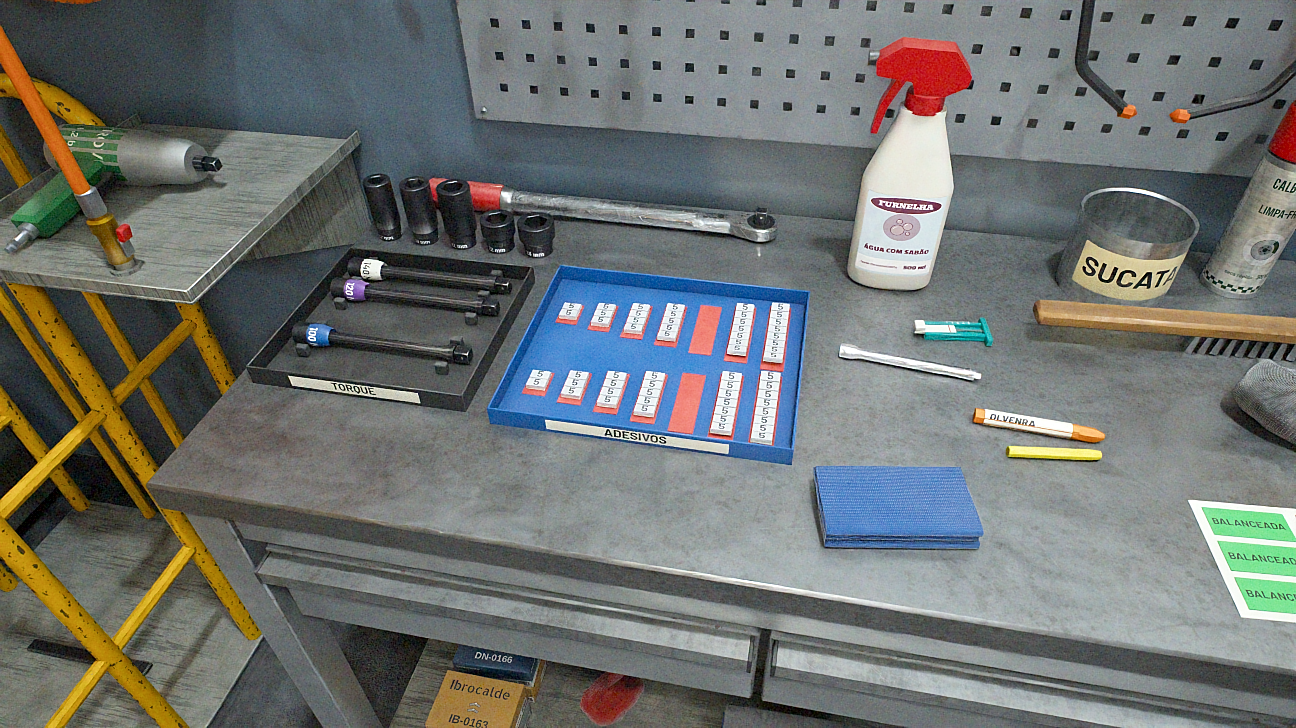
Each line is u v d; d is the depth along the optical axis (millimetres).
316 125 1088
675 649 686
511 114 1000
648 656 752
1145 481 687
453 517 672
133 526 1763
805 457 715
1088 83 799
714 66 910
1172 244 797
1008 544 642
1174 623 588
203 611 1602
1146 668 588
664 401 768
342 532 690
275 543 756
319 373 807
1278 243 826
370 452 729
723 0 876
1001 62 846
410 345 814
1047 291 890
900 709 724
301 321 837
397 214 977
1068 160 899
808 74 894
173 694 1474
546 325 858
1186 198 916
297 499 689
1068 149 891
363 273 914
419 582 738
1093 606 599
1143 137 866
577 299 891
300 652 896
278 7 986
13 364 1602
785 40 875
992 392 772
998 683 656
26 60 1113
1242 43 789
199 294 828
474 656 1216
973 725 716
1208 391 768
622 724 1225
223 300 1354
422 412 766
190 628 1575
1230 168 869
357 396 782
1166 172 901
